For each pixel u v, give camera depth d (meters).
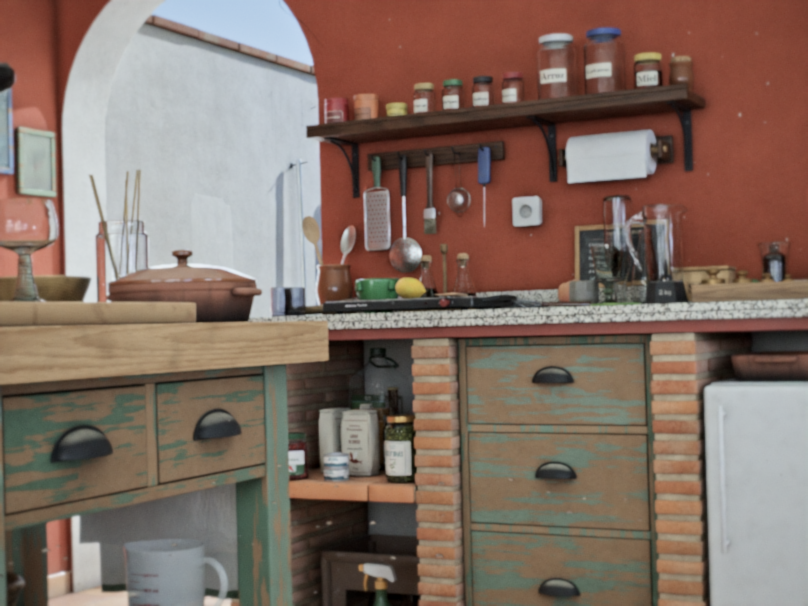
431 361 3.151
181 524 2.077
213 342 1.734
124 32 4.542
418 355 3.162
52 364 1.456
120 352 1.562
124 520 2.134
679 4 3.477
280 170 5.736
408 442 3.229
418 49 3.833
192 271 1.859
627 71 3.542
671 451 2.876
